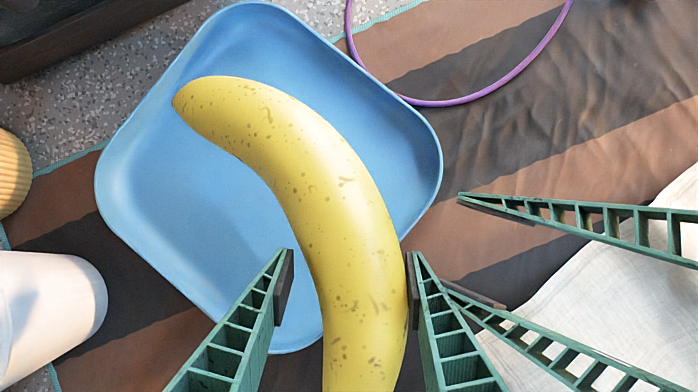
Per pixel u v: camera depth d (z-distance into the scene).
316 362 0.331
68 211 0.353
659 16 0.321
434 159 0.321
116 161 0.340
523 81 0.327
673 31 0.320
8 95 0.363
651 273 0.301
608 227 0.184
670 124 0.317
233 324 0.137
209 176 0.342
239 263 0.337
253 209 0.338
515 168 0.325
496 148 0.327
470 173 0.328
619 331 0.308
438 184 0.303
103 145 0.353
